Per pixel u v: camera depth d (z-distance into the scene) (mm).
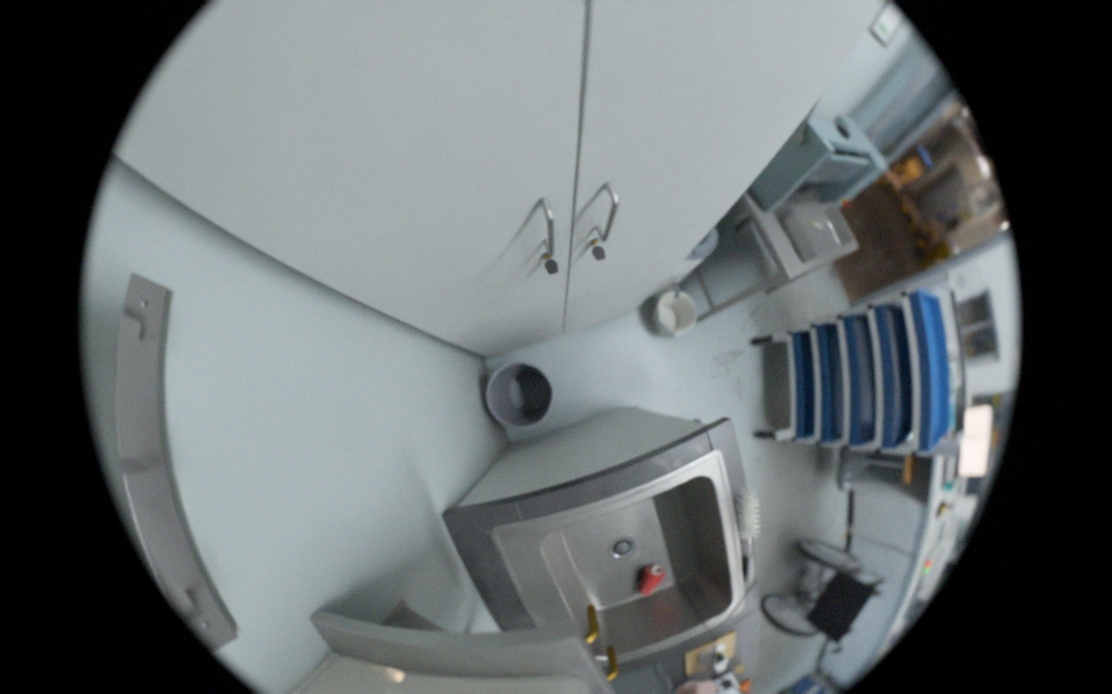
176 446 68
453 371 940
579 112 224
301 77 84
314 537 184
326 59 84
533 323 966
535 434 1368
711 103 217
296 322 293
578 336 1477
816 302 1473
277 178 143
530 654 106
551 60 153
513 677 97
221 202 116
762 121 244
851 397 694
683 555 616
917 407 335
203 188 90
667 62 164
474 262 440
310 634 85
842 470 1015
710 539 511
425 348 763
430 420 639
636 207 422
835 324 897
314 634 89
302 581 129
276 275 263
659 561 617
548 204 334
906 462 596
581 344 1467
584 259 573
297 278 309
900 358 545
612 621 509
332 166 170
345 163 175
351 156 172
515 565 452
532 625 406
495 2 95
